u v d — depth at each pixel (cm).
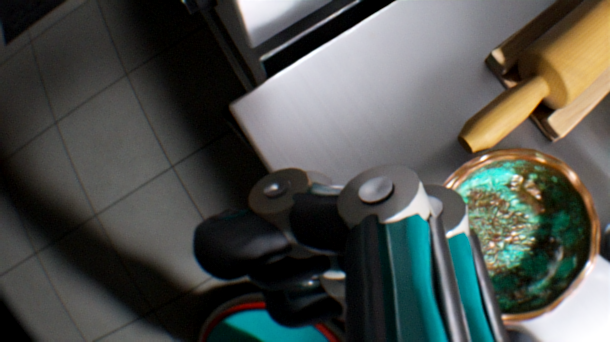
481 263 5.3
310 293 6.8
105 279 87.2
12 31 109.4
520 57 37.4
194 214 103.8
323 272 6.7
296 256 5.1
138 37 121.6
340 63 38.0
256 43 37.4
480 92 39.2
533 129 38.5
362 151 35.1
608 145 39.0
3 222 82.0
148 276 92.0
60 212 91.6
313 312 6.6
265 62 41.5
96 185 99.2
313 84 36.7
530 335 30.1
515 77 39.5
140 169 105.2
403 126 36.6
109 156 104.1
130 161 105.4
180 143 111.6
